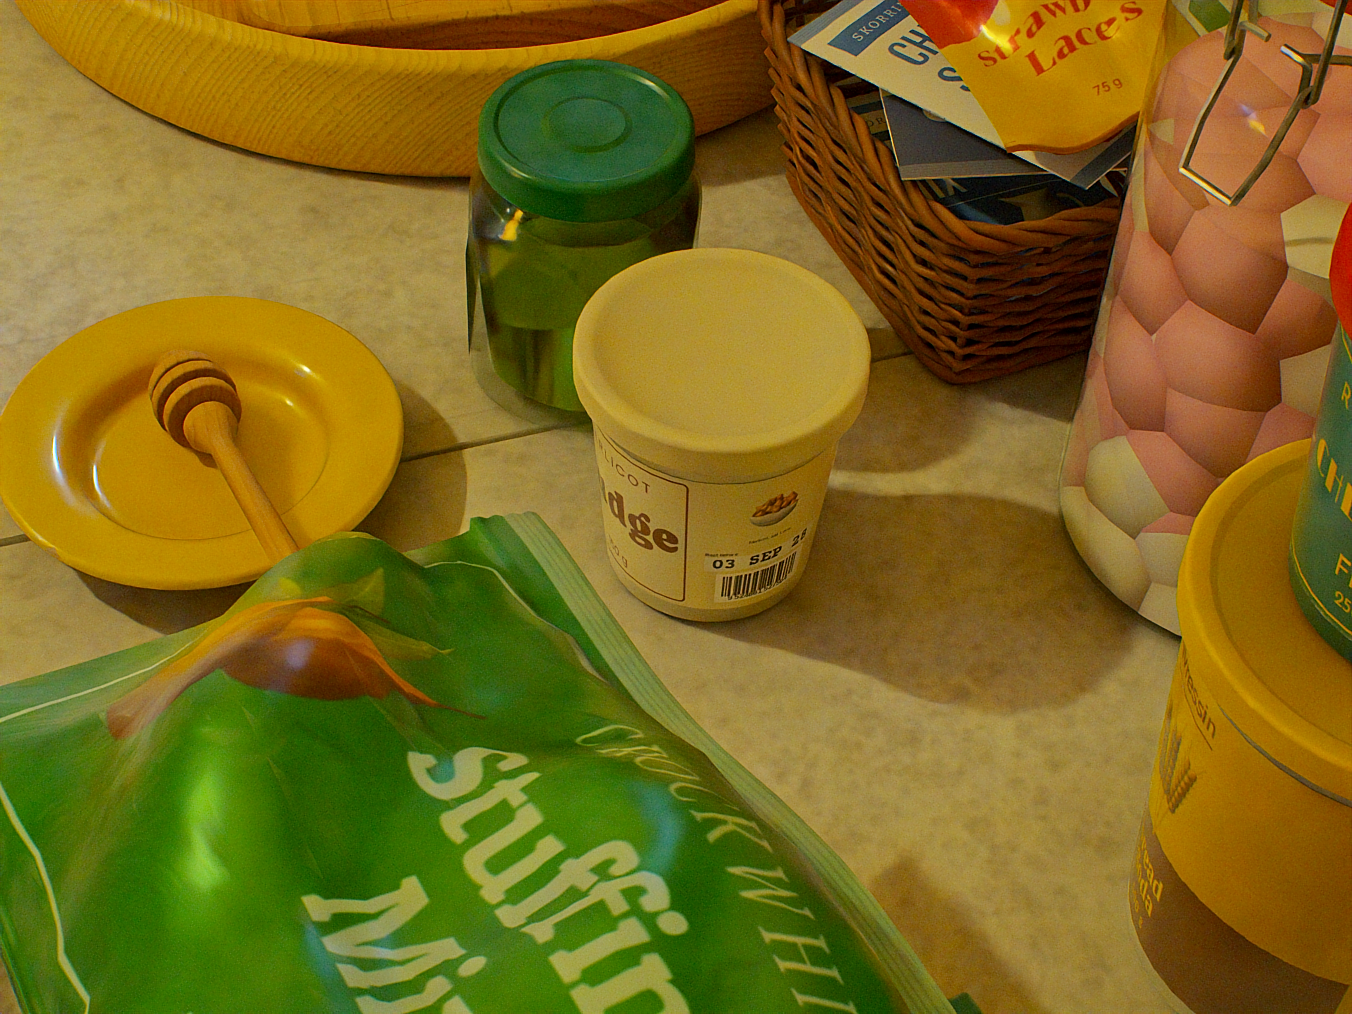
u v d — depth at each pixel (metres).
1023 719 0.615
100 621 0.625
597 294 0.604
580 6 0.760
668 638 0.629
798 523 0.610
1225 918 0.515
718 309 0.604
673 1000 0.352
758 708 0.614
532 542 0.515
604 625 0.495
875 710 0.615
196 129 0.759
